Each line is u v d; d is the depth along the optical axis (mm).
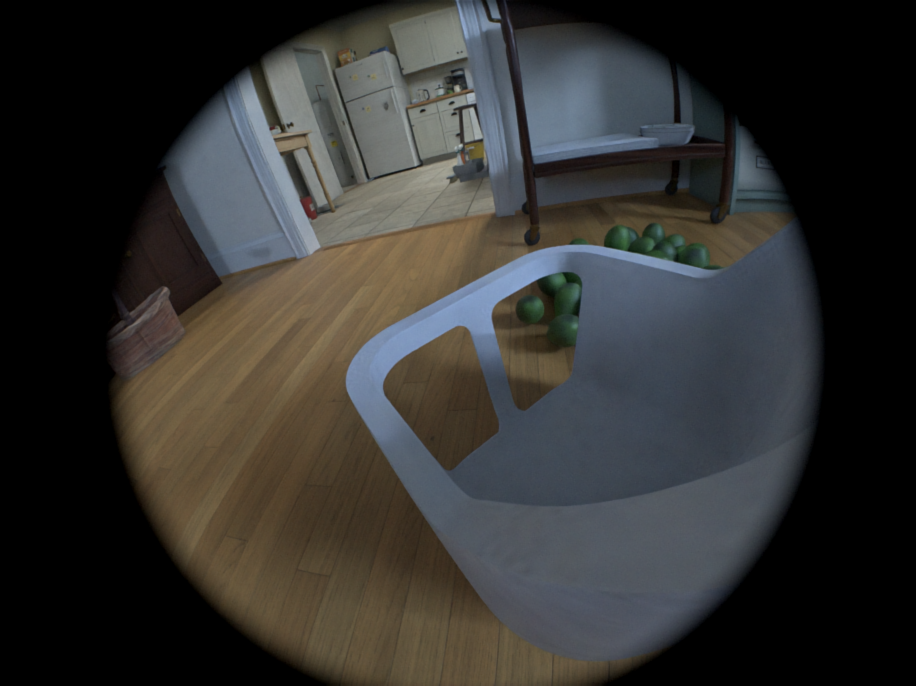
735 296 289
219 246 1807
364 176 4957
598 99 1156
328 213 3032
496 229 1366
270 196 1568
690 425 394
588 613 59
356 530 428
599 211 1287
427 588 351
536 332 706
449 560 373
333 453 552
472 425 536
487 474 452
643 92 1106
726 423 344
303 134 2519
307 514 462
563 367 599
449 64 4422
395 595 350
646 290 373
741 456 310
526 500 409
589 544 62
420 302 956
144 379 1009
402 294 1032
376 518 437
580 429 477
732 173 937
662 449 415
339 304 1084
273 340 979
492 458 469
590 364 504
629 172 1302
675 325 360
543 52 1076
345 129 4493
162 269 1445
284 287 1402
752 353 294
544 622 85
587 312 464
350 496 474
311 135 3511
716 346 327
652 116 1158
